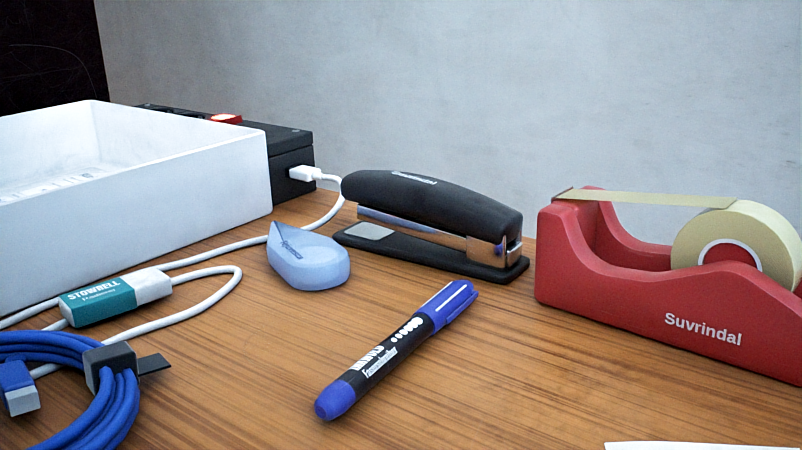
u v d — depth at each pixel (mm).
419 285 420
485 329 369
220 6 1988
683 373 325
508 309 389
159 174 458
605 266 367
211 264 458
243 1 1922
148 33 2245
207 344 363
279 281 431
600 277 361
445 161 1656
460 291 383
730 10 1178
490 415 301
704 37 1218
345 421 300
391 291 414
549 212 372
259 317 389
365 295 410
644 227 1395
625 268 362
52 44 717
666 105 1295
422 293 410
